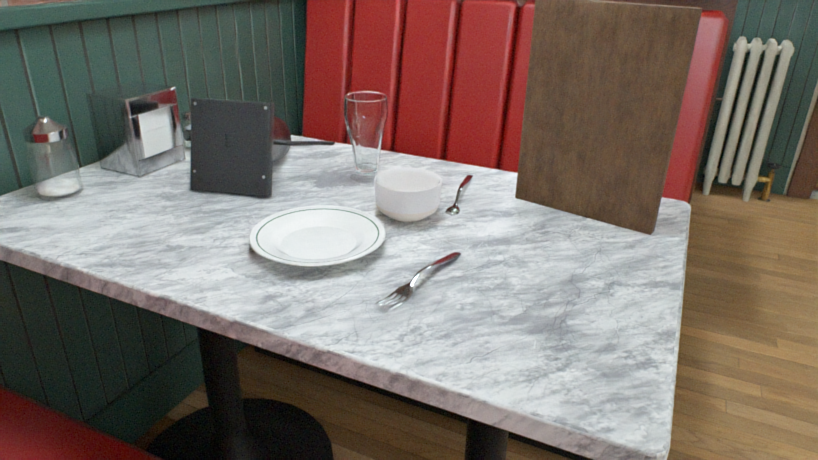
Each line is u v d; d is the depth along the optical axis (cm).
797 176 305.8
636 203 94.5
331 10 172.6
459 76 161.3
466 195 108.6
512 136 159.1
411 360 65.6
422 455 150.1
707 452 152.6
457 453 150.9
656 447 54.8
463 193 109.4
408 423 160.0
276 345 70.6
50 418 96.4
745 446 154.7
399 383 64.3
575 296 78.1
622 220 96.8
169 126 118.6
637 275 83.4
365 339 68.9
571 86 94.6
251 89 167.9
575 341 69.3
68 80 117.6
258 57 168.0
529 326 71.8
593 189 98.1
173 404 162.8
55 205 101.4
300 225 94.0
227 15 153.7
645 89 88.0
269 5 168.0
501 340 69.2
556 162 100.5
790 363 186.0
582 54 91.9
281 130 116.4
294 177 115.3
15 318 117.1
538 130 100.5
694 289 225.2
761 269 240.1
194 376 168.6
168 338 157.1
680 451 152.8
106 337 138.4
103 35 122.6
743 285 228.4
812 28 281.5
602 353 67.3
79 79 119.7
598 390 61.7
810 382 177.9
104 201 103.3
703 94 138.3
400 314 73.7
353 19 172.4
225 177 105.8
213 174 106.0
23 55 108.7
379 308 74.8
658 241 93.1
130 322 144.2
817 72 287.1
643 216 94.5
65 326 127.8
